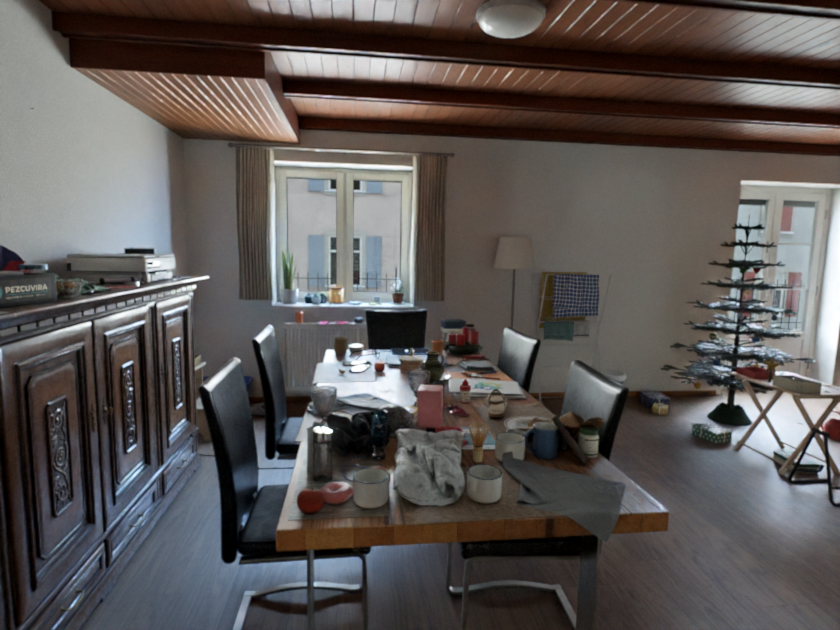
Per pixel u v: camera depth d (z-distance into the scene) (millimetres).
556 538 1708
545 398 5005
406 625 1946
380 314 3640
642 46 2714
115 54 2626
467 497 1350
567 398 2035
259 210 4378
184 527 2586
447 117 4253
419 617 1989
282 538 1180
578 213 4830
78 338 1848
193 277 3058
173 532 2539
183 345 2992
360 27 2555
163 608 2008
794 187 5355
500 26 2323
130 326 2258
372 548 2440
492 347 4889
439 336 4810
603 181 4821
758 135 4650
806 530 2685
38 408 1623
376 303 4738
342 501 1297
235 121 3682
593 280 4498
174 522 2631
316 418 1947
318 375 2602
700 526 2702
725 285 4233
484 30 2418
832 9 2087
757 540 2580
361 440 1643
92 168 2834
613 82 3295
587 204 4830
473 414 2039
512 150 4677
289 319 4616
